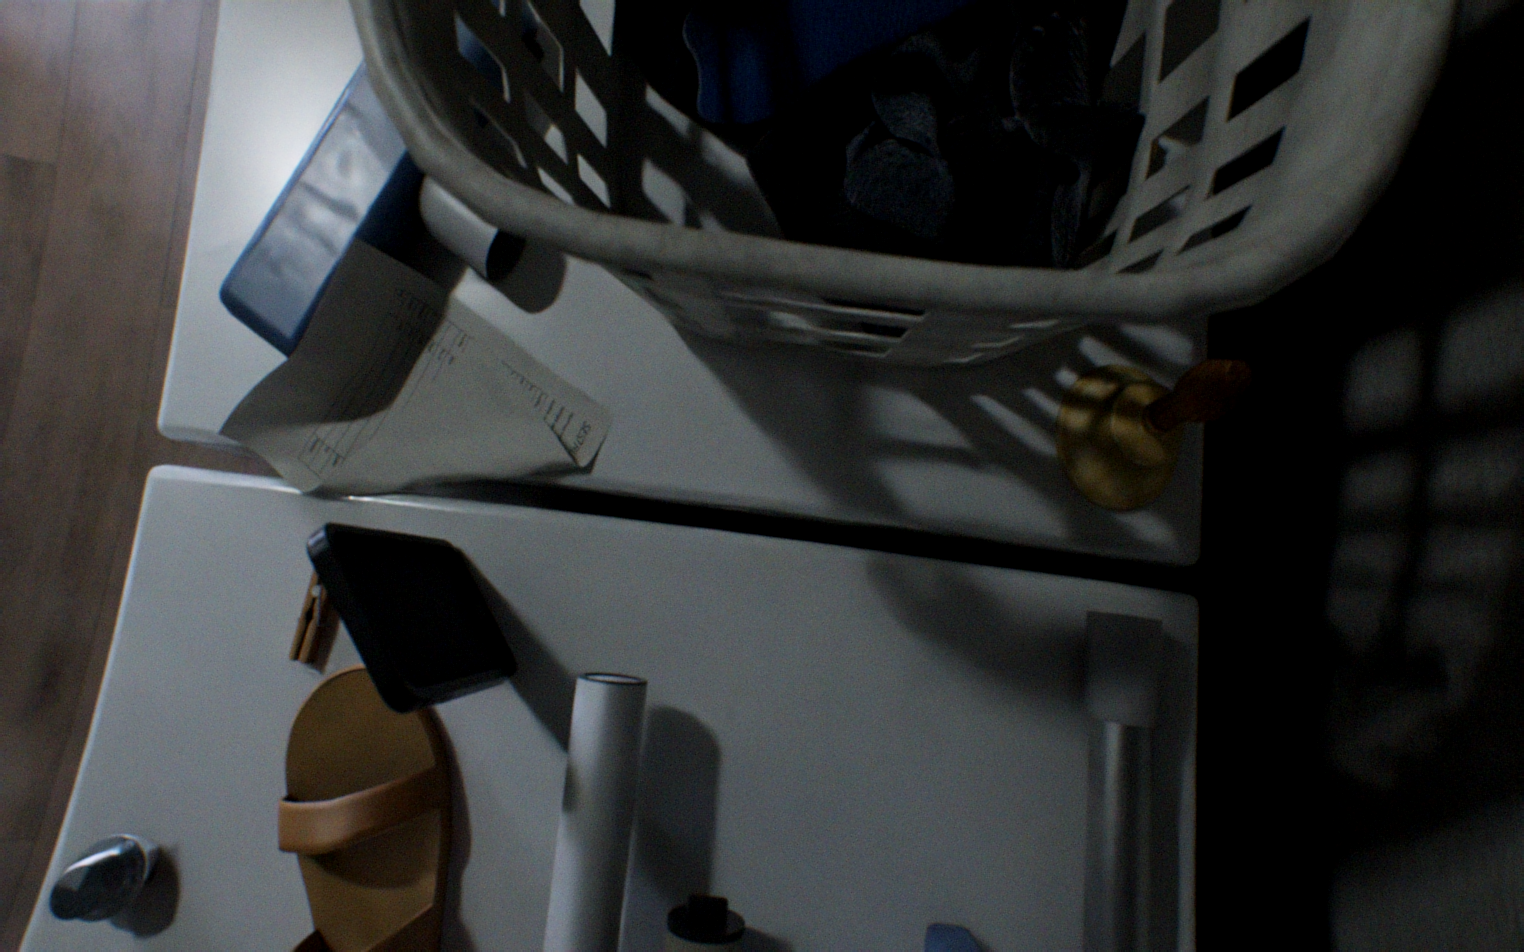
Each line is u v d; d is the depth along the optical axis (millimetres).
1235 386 432
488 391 595
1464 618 640
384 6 327
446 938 558
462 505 589
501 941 557
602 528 586
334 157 561
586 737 499
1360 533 747
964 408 593
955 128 551
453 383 596
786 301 424
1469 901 632
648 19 605
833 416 593
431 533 586
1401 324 724
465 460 582
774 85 560
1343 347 791
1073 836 562
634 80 621
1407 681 686
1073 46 546
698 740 570
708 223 609
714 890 559
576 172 520
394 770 556
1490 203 657
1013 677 573
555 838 564
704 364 598
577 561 583
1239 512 939
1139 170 512
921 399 594
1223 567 963
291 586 583
